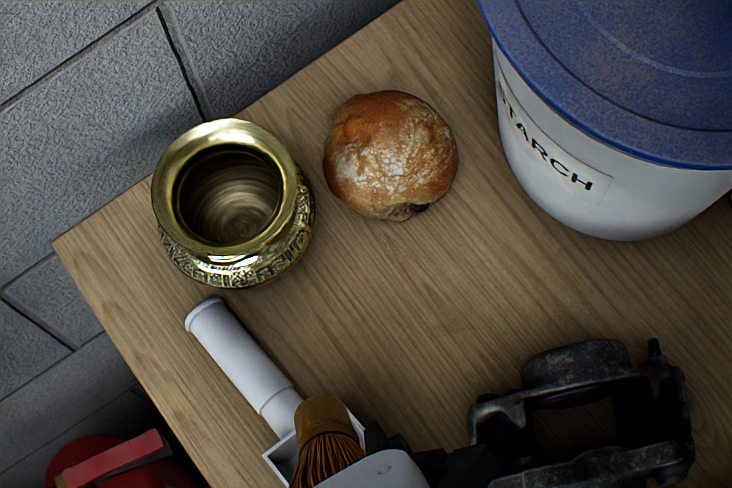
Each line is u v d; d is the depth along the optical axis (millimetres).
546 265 708
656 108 495
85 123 790
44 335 1066
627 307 682
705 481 618
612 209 626
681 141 482
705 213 695
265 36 845
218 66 839
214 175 764
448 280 719
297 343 724
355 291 731
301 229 694
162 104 835
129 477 1193
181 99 847
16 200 819
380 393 697
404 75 791
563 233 714
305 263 747
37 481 1492
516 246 718
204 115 891
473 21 798
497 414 638
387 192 710
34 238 887
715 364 649
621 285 689
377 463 359
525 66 518
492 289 710
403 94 738
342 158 721
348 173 716
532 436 639
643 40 510
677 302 674
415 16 810
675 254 688
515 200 732
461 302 711
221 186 767
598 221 664
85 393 1288
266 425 704
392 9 817
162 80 806
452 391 687
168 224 675
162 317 752
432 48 796
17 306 973
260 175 760
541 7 532
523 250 716
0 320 976
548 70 514
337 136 736
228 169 763
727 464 618
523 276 708
